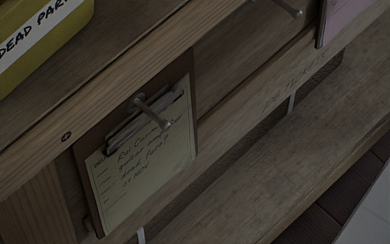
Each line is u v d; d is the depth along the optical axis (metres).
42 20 0.516
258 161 1.310
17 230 0.670
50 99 0.551
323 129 1.333
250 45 0.778
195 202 1.281
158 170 0.781
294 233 1.475
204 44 0.709
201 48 0.710
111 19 0.577
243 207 1.278
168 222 1.262
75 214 0.743
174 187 0.872
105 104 0.567
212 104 0.803
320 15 0.828
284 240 1.470
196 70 0.731
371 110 1.348
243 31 0.747
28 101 0.550
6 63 0.513
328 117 1.342
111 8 0.581
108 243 0.842
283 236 1.473
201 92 0.768
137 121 0.682
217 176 1.291
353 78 1.372
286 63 0.872
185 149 0.794
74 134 0.563
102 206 0.745
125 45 0.568
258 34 0.775
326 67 1.340
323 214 1.490
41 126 0.543
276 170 1.304
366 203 0.545
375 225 0.539
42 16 0.514
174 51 0.588
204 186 1.277
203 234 1.260
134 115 0.683
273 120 1.316
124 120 0.677
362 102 1.354
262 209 1.277
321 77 1.354
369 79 1.372
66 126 0.548
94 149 0.673
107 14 0.578
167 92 0.693
